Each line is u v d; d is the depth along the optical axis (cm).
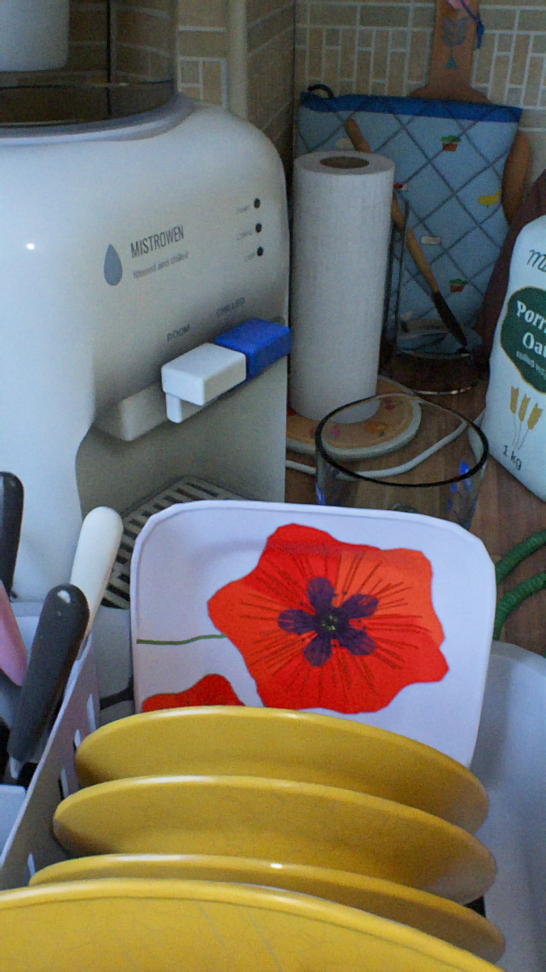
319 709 44.3
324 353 75.5
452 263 89.3
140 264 39.5
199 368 42.1
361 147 75.8
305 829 27.9
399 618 41.7
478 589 39.2
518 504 70.4
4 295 36.5
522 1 80.9
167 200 40.1
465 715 41.9
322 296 72.6
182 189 40.8
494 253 88.7
